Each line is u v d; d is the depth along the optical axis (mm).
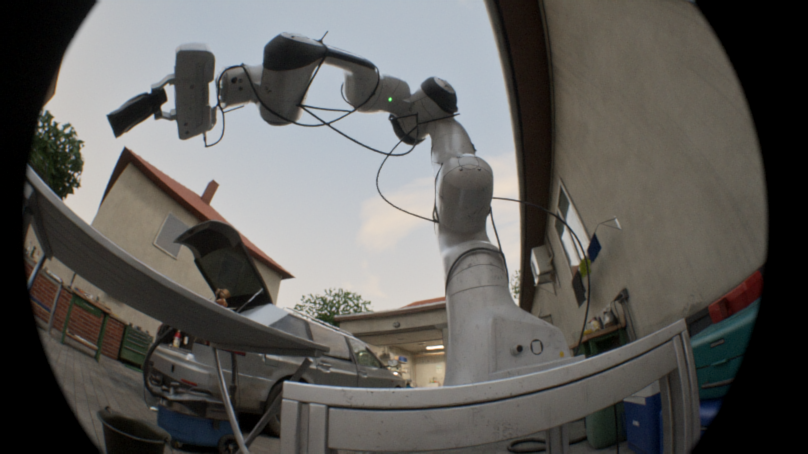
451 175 424
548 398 159
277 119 418
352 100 556
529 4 1627
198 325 525
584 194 2368
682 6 305
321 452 143
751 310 149
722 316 293
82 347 1650
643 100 947
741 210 382
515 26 1843
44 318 1156
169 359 1470
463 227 484
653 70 743
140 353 2885
